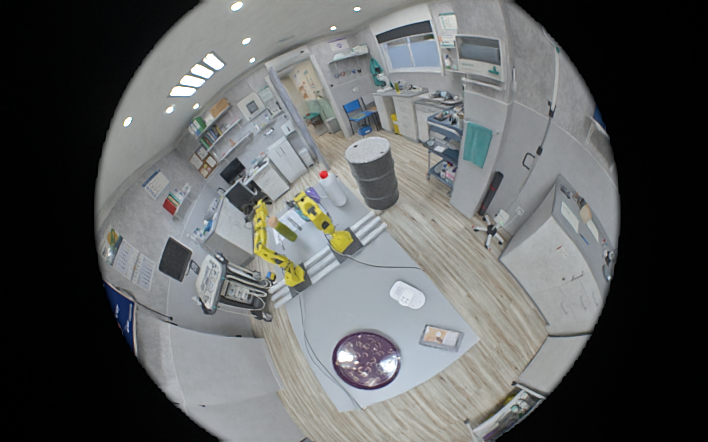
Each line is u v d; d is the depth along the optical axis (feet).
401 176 6.624
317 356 1.415
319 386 2.609
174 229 3.107
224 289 3.140
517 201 2.724
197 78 1.465
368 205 6.120
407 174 6.580
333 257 2.249
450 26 1.673
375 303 1.699
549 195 1.443
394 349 1.260
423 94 5.448
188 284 2.763
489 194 3.479
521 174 2.238
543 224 1.335
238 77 4.101
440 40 2.457
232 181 7.619
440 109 4.777
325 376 1.200
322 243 2.492
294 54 4.627
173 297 1.769
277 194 8.682
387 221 5.555
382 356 1.248
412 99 5.571
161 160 2.673
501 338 1.880
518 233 2.753
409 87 5.920
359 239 2.315
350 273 2.044
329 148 10.620
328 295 1.940
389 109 7.815
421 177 6.218
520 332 1.586
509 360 1.218
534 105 0.918
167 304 1.357
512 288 2.560
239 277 3.784
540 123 1.022
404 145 7.966
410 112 6.244
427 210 5.243
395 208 5.762
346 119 9.718
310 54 5.353
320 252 2.323
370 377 1.097
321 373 1.237
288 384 2.678
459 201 4.502
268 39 2.365
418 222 5.107
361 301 1.767
